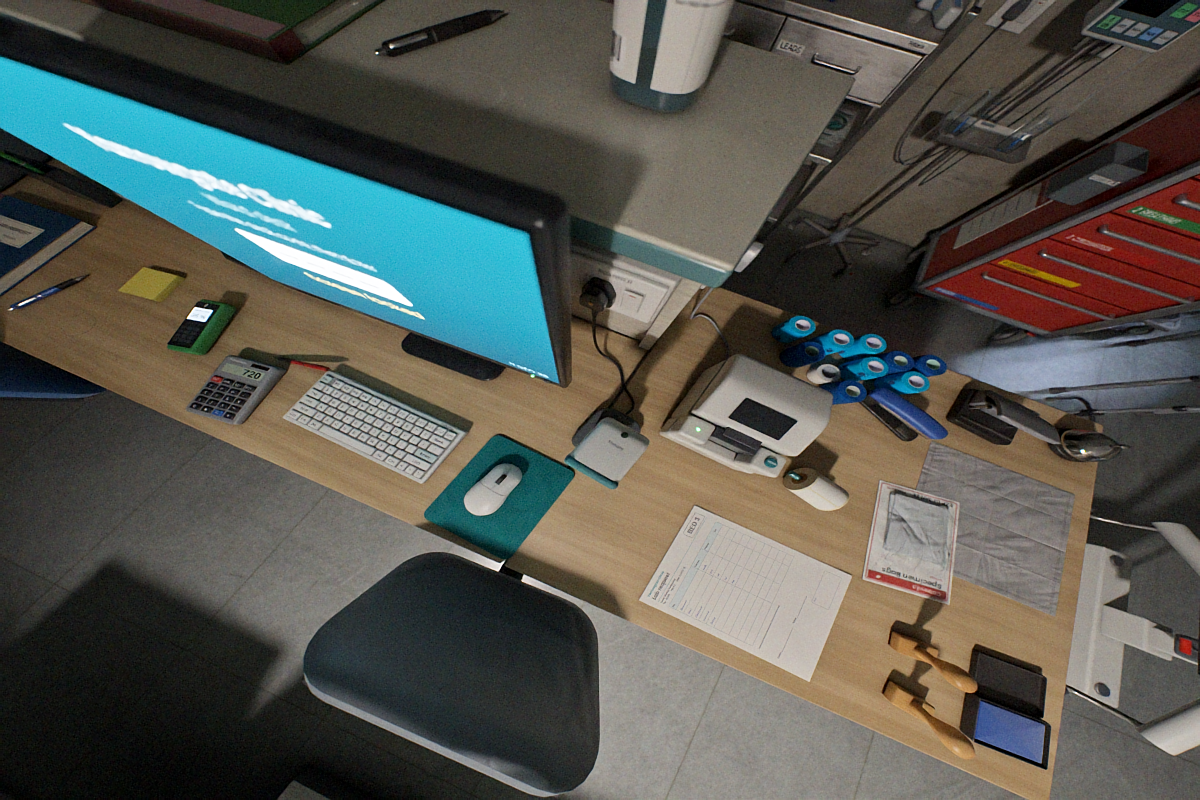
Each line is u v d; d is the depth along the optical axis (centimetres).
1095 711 102.5
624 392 51.9
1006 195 116.1
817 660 41.8
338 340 52.3
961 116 90.4
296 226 18.9
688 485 47.9
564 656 40.4
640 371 53.2
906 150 121.6
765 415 37.2
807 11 70.5
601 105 23.9
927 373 50.4
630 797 90.8
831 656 42.2
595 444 28.9
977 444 52.1
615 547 44.9
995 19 86.1
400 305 28.7
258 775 88.5
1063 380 139.0
